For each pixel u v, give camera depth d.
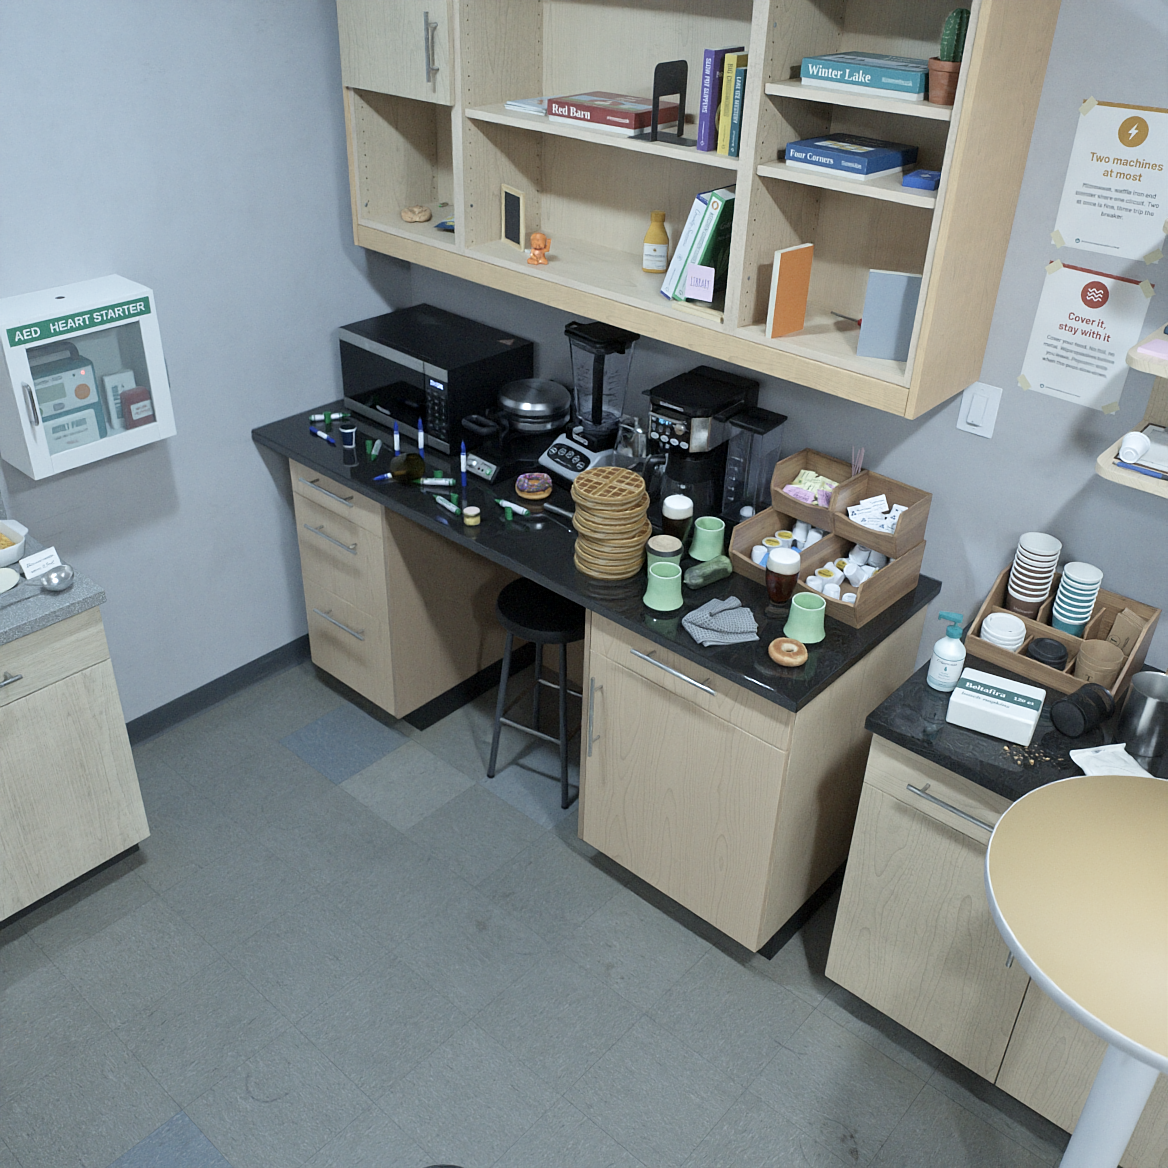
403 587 3.417
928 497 2.695
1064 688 2.467
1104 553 2.551
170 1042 2.721
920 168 2.446
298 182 3.343
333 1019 2.788
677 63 2.585
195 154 3.072
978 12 2.013
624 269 2.986
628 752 2.903
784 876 2.817
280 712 3.805
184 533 3.484
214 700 3.810
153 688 3.607
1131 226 2.265
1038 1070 2.458
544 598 3.292
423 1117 2.574
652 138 2.613
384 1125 2.555
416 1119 2.569
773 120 2.423
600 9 2.899
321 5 3.194
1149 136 2.186
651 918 3.088
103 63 2.807
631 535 2.779
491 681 3.931
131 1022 2.765
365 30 3.029
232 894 3.121
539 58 3.070
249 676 3.890
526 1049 2.731
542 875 3.211
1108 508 2.507
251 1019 2.782
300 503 3.537
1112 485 2.483
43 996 2.822
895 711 2.401
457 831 3.351
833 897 3.171
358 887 3.155
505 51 2.972
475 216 3.101
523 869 3.229
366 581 3.447
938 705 2.423
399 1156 2.494
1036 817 1.842
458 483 3.255
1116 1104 1.866
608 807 3.048
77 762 2.889
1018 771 2.247
